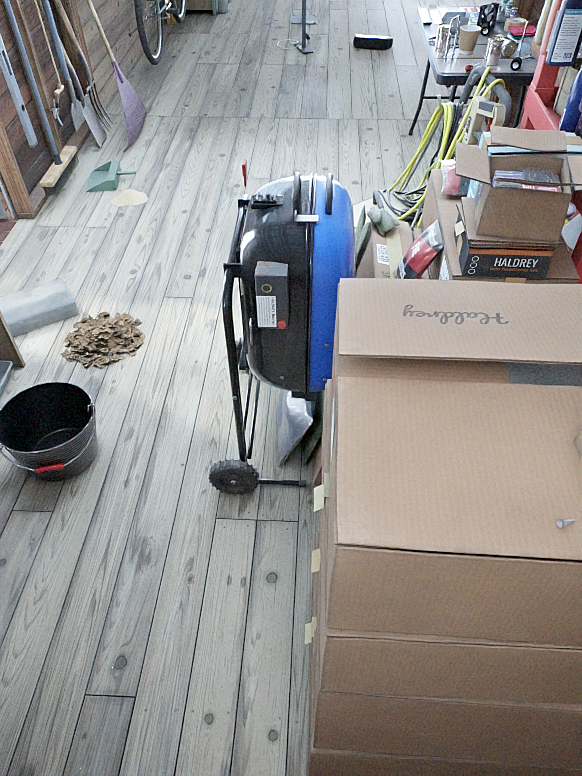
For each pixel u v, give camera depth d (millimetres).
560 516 674
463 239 1465
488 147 1478
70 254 3164
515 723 1040
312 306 1598
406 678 920
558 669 864
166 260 3123
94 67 4234
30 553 1966
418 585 713
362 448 738
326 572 883
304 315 1615
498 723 1046
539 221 1340
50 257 3147
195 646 1761
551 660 840
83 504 2095
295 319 1635
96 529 2026
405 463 723
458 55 3068
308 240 1520
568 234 1817
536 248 1387
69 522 2046
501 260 1418
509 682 913
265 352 1751
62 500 2107
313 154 3954
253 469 2031
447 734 1113
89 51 4139
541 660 842
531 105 1917
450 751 1197
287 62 5151
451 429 757
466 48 3049
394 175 3746
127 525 2036
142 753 1571
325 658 879
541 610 735
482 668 875
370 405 783
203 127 4255
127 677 1699
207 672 1706
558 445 738
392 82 4817
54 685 1687
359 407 781
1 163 3173
